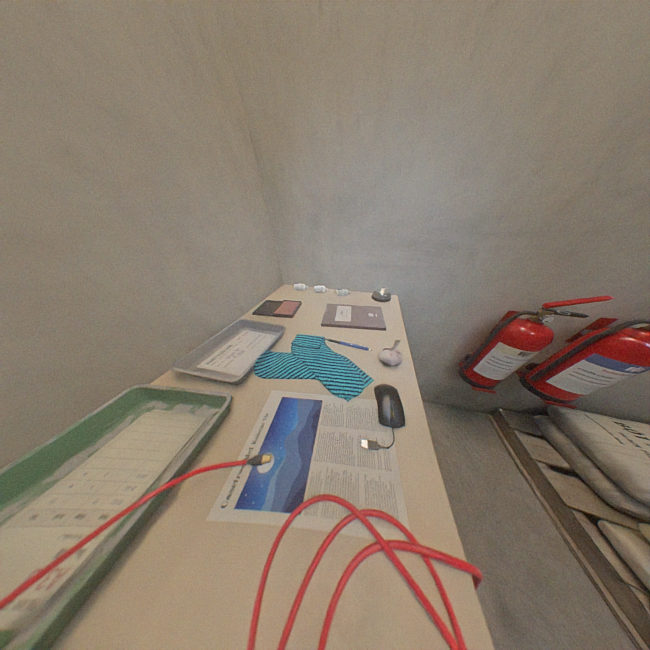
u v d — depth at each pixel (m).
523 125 0.457
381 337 0.506
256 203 0.591
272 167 0.574
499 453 1.049
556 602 0.731
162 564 0.198
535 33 0.403
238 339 0.468
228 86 0.472
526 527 0.845
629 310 0.677
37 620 0.186
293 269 0.783
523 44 0.409
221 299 0.499
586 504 0.833
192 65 0.398
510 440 1.068
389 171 0.530
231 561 0.196
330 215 0.624
